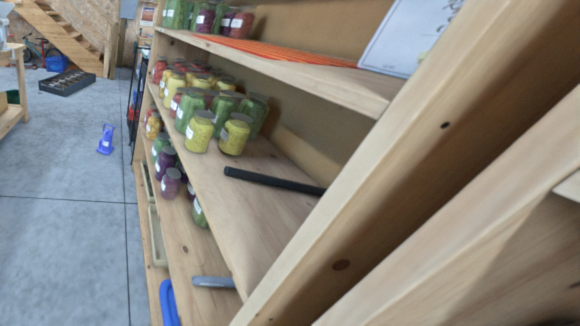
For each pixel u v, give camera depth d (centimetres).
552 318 18.1
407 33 30.7
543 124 11.2
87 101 293.4
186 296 58.4
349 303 18.9
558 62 14.2
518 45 13.6
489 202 12.6
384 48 33.2
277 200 50.6
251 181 55.9
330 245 22.8
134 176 166.5
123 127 236.8
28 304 89.0
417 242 15.3
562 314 17.8
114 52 377.7
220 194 50.4
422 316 17.4
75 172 163.7
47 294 92.8
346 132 52.7
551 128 11.0
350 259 24.0
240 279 33.9
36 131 210.7
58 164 170.0
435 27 28.0
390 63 32.3
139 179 148.3
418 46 29.4
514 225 12.3
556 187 10.9
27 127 215.8
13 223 120.8
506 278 15.0
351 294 18.9
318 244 22.7
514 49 13.8
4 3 152.6
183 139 72.0
